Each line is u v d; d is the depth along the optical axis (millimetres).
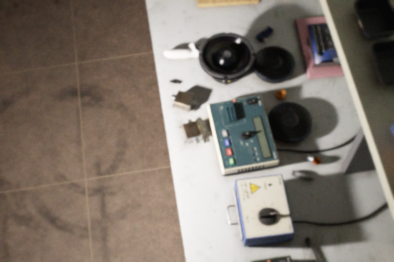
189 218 1526
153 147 2476
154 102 2579
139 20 2793
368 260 1460
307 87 1700
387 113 1277
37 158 2469
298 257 1469
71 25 2792
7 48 2741
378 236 1488
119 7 2834
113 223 2325
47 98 2606
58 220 2338
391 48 1342
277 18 1820
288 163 1590
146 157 2455
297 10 1833
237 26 1811
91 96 2604
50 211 2357
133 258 2257
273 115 1623
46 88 2631
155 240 2287
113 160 2454
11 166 2456
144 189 2388
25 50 2732
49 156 2472
